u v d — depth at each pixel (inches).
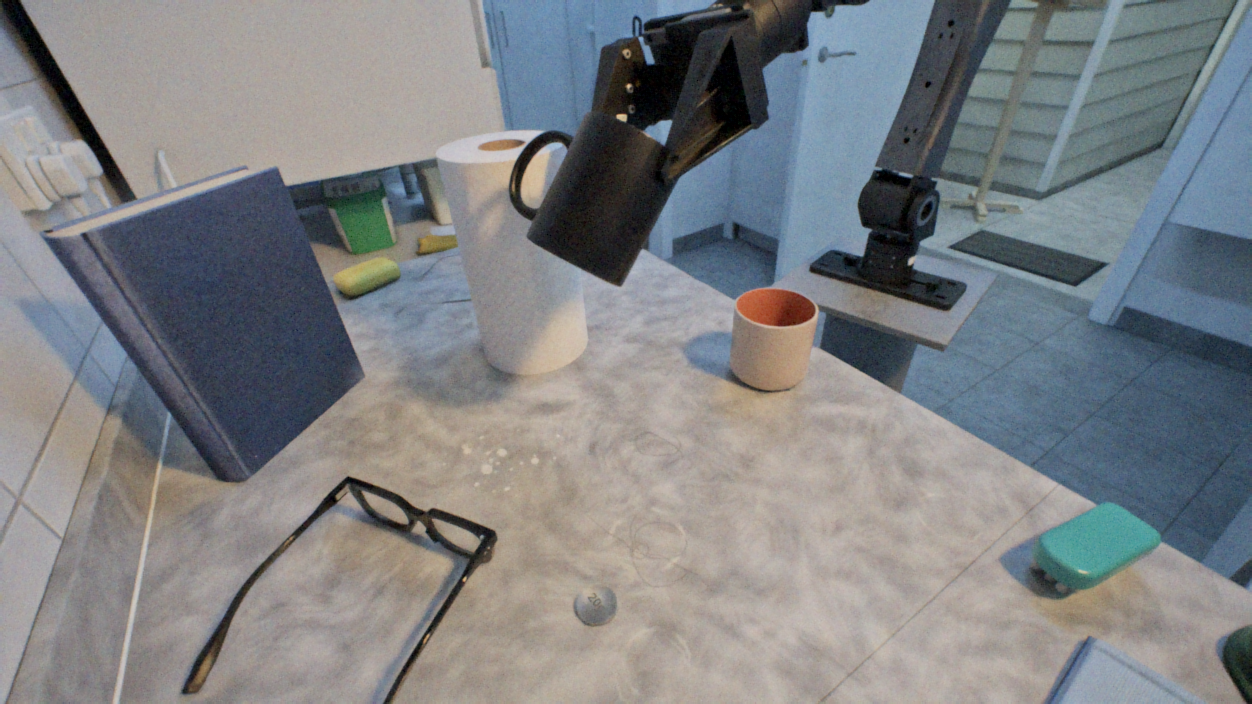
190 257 15.50
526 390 21.51
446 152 18.86
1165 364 74.66
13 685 10.63
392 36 28.77
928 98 22.95
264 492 17.68
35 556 12.53
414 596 14.23
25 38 23.53
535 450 18.60
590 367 22.59
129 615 14.13
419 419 20.37
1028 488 16.02
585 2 146.05
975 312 88.94
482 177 17.63
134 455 17.66
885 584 13.74
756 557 14.61
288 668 12.84
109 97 24.08
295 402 19.63
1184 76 144.91
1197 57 143.28
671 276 29.39
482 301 20.90
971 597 13.33
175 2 23.83
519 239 18.95
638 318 25.78
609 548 15.12
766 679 12.02
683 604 13.61
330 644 13.27
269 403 18.59
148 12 23.53
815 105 78.74
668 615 13.39
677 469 17.47
